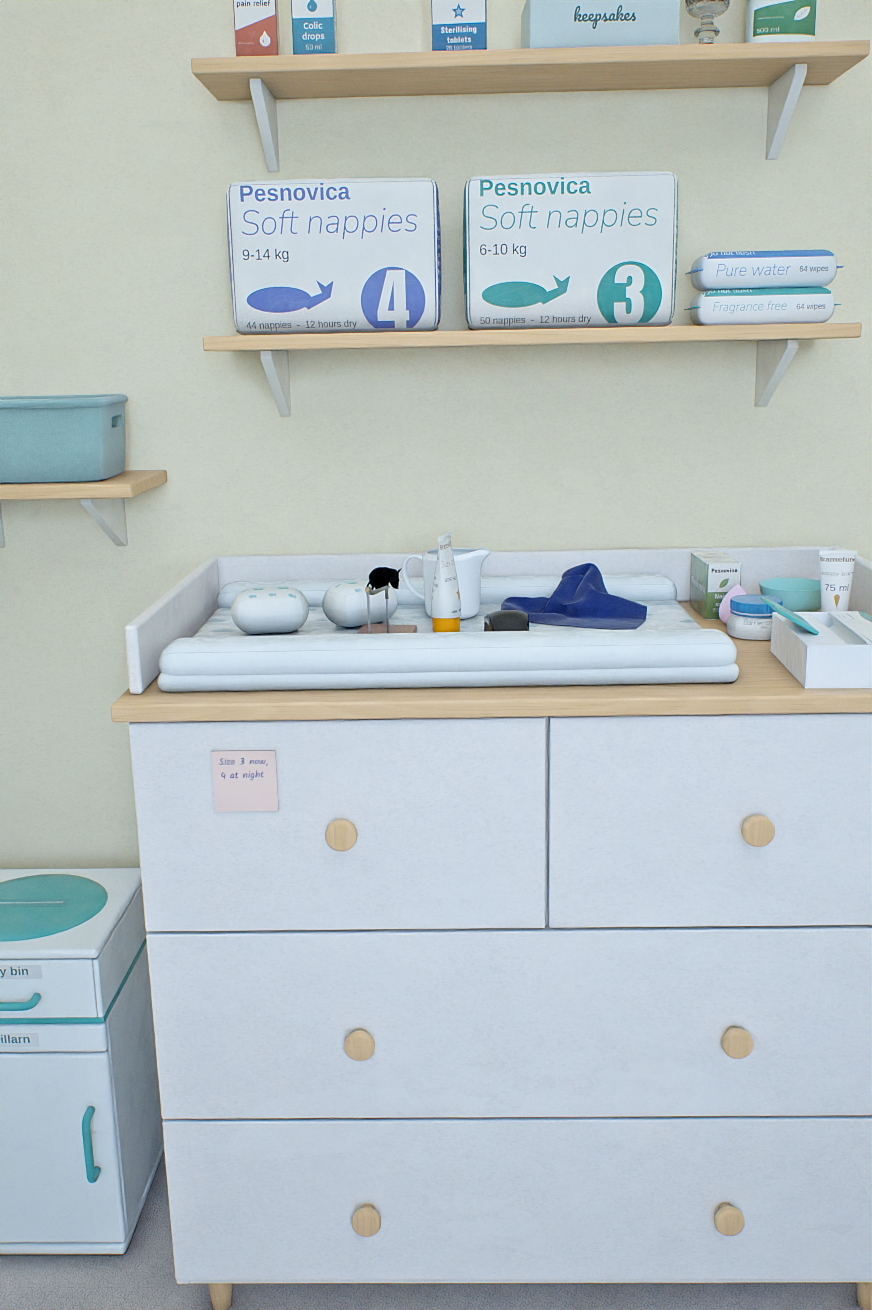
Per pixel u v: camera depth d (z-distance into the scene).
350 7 1.746
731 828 1.436
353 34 1.754
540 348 1.858
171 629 1.593
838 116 1.768
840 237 1.809
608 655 1.426
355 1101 1.537
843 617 1.539
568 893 1.461
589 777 1.424
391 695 1.418
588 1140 1.544
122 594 1.966
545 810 1.436
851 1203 1.559
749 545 1.926
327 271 1.665
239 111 1.783
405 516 1.926
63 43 1.765
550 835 1.443
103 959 1.691
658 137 1.780
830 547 1.883
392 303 1.677
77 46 1.766
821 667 1.404
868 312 1.835
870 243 1.810
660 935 1.472
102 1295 1.710
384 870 1.458
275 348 1.652
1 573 1.962
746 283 1.667
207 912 1.477
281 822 1.446
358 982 1.496
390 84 1.695
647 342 1.734
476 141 1.787
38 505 1.933
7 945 1.680
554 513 1.919
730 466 1.896
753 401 1.871
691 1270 1.589
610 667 1.431
